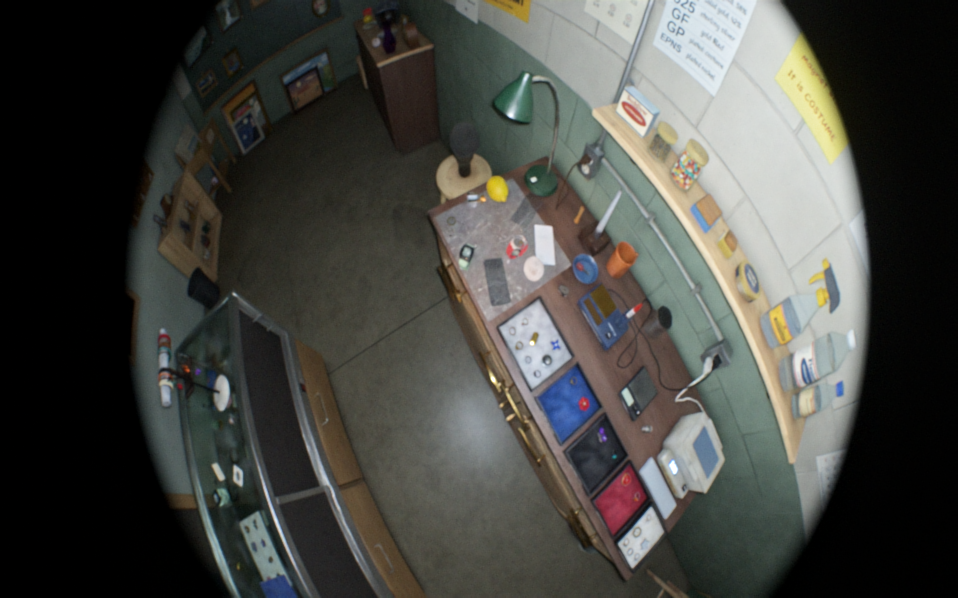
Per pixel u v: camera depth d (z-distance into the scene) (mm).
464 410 1567
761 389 521
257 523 574
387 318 1726
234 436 1237
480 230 948
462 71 1443
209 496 820
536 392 767
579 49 699
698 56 390
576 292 893
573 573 1218
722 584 744
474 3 998
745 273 431
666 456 667
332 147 2294
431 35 1563
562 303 875
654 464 684
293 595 380
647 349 840
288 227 1918
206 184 1808
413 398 1562
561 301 877
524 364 789
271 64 1910
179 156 1178
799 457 365
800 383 310
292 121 2490
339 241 1904
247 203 1994
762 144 344
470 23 1118
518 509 1372
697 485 581
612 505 647
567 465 695
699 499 908
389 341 1673
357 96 2650
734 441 659
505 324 828
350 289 1773
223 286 1645
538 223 980
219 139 1810
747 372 568
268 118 2301
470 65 1331
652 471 676
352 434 1433
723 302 608
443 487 1388
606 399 771
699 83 427
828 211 225
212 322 1509
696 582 1017
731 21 263
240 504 1049
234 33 1212
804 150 243
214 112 1636
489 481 1425
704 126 473
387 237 1947
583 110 828
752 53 262
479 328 1044
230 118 1874
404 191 2116
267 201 2012
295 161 2216
